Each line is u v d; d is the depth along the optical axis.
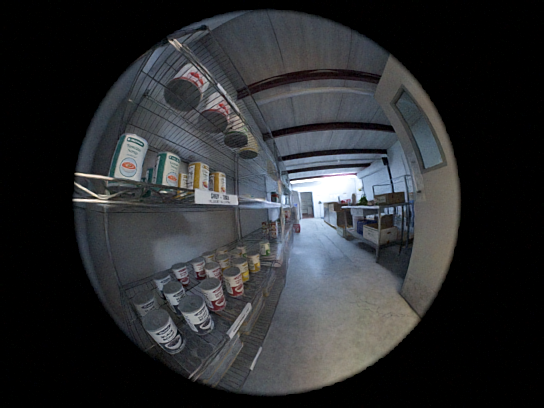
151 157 0.396
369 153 2.962
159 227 0.449
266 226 1.363
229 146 0.621
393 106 0.282
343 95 1.245
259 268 0.532
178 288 0.206
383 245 0.918
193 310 0.144
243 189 1.571
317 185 7.194
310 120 2.204
